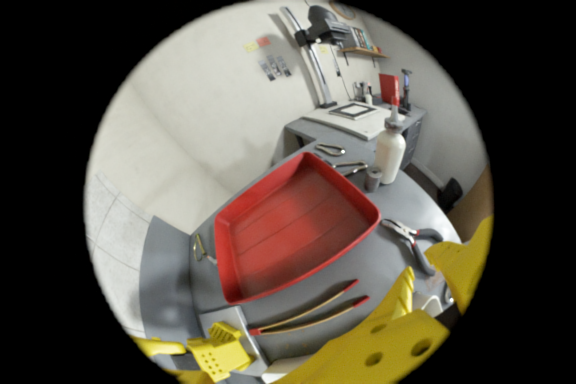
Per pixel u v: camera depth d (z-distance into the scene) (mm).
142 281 73
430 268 59
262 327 107
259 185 217
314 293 127
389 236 122
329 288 123
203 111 425
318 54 345
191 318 131
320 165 191
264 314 128
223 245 191
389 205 141
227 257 181
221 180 805
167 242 211
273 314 125
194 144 531
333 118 500
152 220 184
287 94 562
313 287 132
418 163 808
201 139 537
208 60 191
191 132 470
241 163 795
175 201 332
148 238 149
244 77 384
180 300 144
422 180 772
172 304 114
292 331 102
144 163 193
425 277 62
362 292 103
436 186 629
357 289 108
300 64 404
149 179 216
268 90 503
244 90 449
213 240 253
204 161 643
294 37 210
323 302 110
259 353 79
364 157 205
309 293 129
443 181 499
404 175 147
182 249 255
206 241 263
